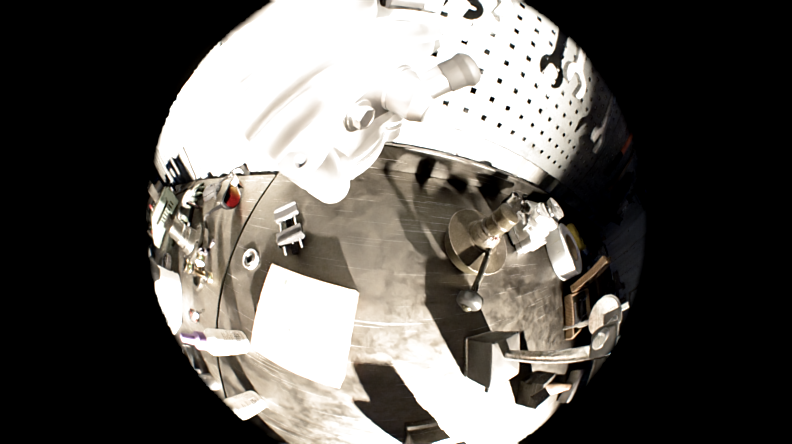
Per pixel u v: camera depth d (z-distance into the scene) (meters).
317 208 0.216
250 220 0.178
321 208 0.217
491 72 0.114
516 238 0.224
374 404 0.076
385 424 0.055
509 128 0.186
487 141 0.270
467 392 0.087
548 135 0.166
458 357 0.121
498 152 0.290
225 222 0.194
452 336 0.138
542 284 0.189
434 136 0.281
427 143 0.297
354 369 0.103
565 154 0.180
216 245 0.159
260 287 0.129
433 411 0.071
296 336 0.091
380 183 0.269
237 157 0.260
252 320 0.100
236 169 0.307
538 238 0.186
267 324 0.087
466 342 0.128
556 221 0.157
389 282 0.171
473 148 0.294
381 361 0.114
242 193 0.249
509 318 0.152
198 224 0.146
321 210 0.215
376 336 0.131
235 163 0.285
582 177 0.206
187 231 0.097
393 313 0.150
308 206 0.215
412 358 0.120
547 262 0.222
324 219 0.207
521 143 0.204
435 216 0.243
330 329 0.104
